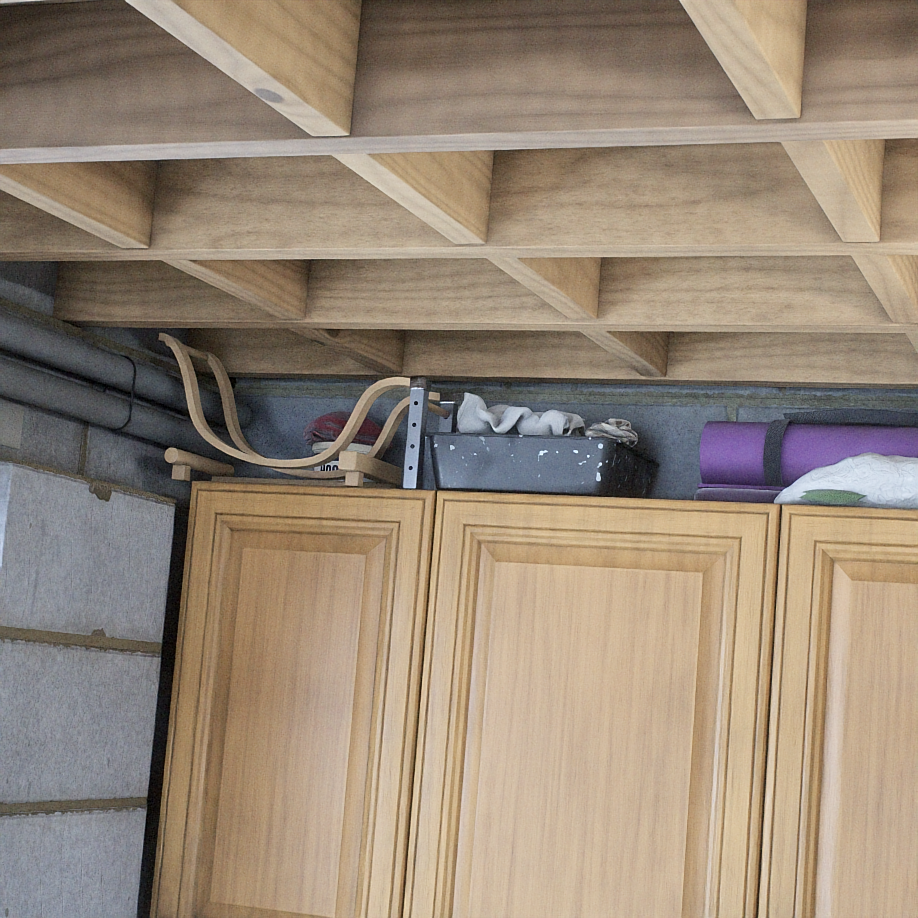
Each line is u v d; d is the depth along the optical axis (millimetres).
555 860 2575
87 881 2621
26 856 2478
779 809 2478
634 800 2549
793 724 2487
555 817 2584
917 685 2442
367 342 2839
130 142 1786
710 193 1999
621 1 1632
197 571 2826
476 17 1678
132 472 2905
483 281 2511
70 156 1840
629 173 2034
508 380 2940
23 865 2472
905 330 2336
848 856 2441
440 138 1682
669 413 2939
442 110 1677
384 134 1694
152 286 2687
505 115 1655
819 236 1951
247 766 2755
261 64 1535
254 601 2789
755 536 2541
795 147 1631
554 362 2886
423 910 2627
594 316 2435
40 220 2289
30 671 2474
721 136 1610
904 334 2707
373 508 2741
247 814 2744
